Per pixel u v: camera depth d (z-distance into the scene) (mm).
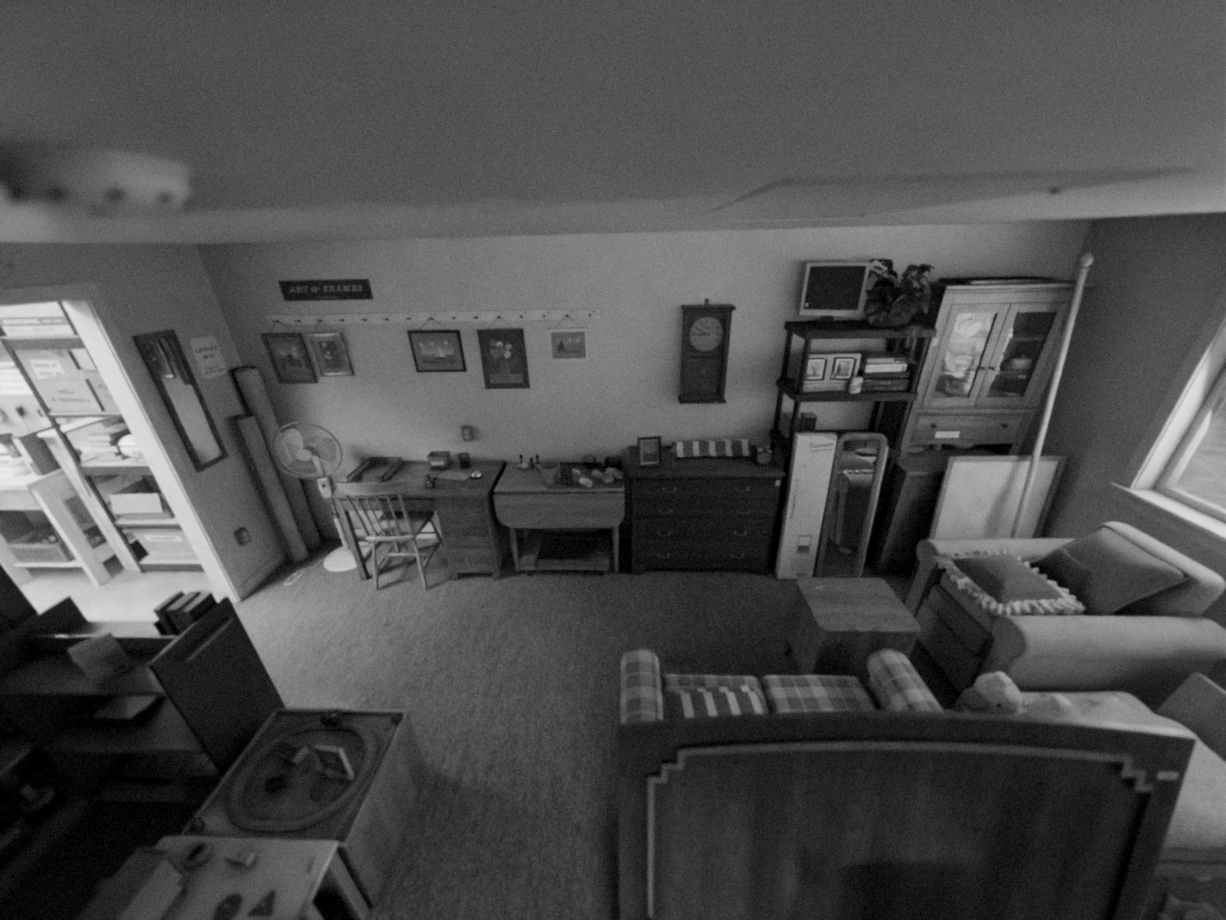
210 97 254
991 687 1865
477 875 1777
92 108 268
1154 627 1970
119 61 205
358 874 1590
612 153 433
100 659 1616
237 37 186
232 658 1852
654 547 3269
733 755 1131
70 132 317
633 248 2845
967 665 2301
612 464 3262
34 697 1747
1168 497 2414
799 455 2933
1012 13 182
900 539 3187
